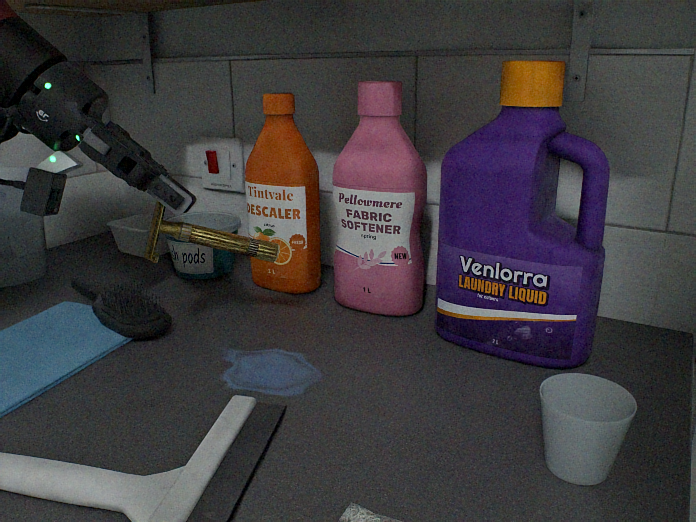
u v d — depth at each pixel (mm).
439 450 437
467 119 690
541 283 528
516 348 558
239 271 831
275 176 699
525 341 552
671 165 592
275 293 749
